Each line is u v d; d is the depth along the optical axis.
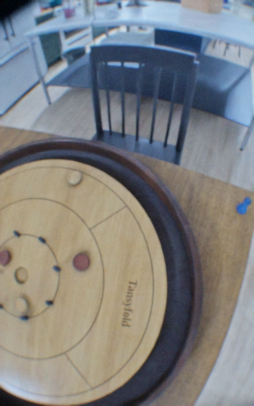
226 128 1.586
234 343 0.905
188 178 0.470
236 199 0.447
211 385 0.796
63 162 0.462
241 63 2.299
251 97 1.476
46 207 0.411
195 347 0.315
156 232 0.406
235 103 1.411
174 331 0.324
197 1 1.075
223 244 0.402
